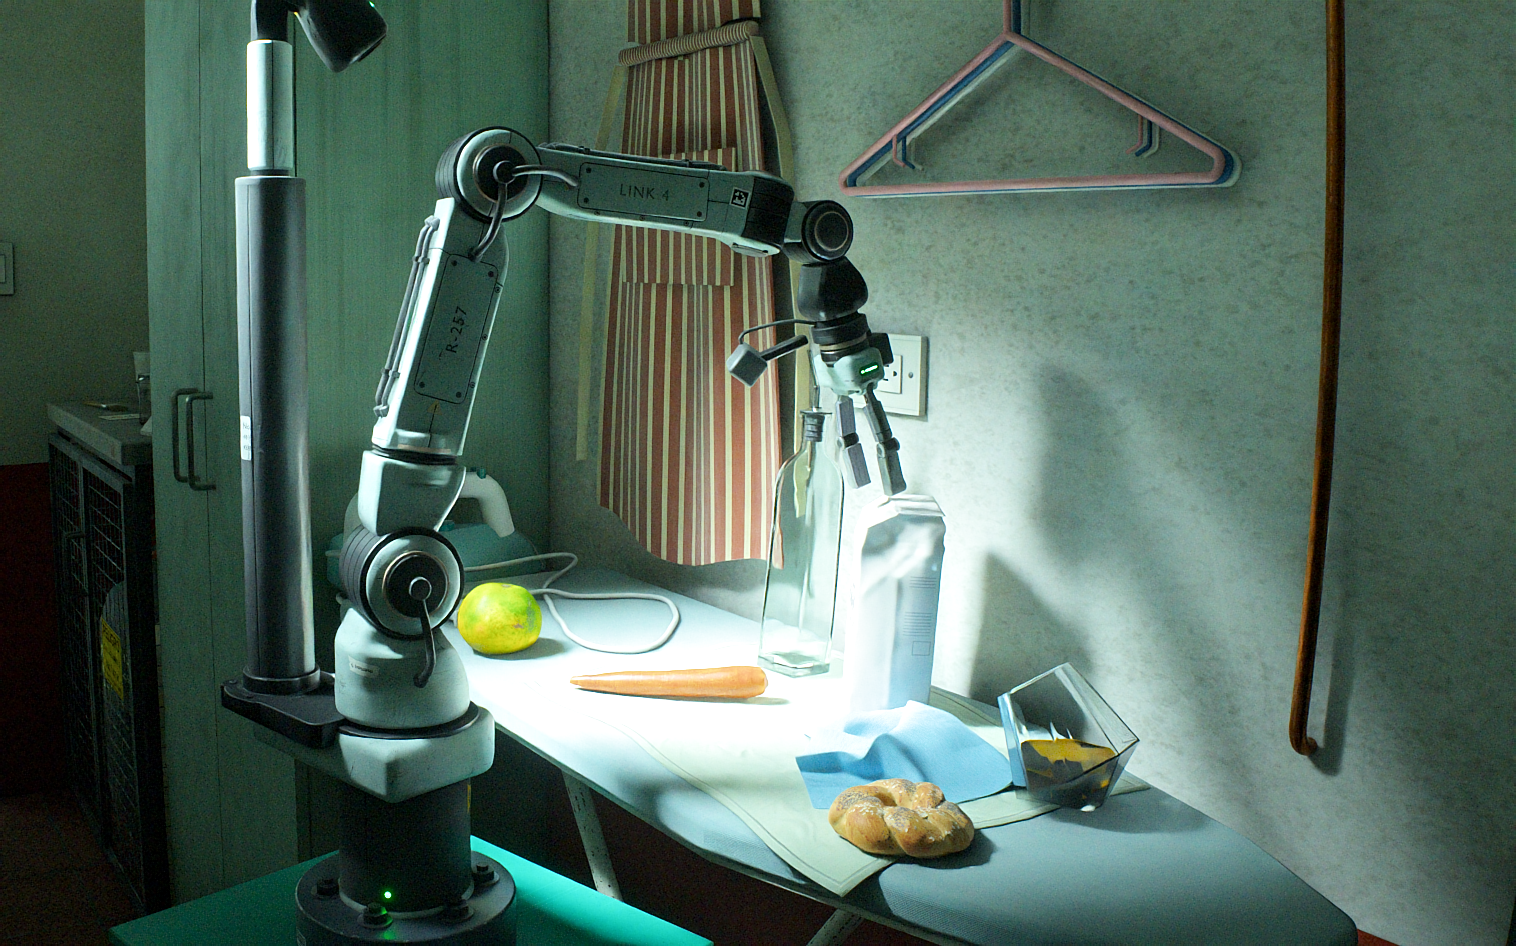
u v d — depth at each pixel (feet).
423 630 3.018
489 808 5.917
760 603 4.626
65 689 9.889
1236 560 2.968
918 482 3.920
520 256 5.708
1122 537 3.268
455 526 5.332
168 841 8.186
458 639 4.332
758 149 4.292
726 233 3.240
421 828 3.070
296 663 3.268
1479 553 2.428
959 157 3.691
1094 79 3.106
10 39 9.559
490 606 4.093
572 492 5.728
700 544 4.747
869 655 3.417
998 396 3.623
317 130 5.220
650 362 4.908
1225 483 2.988
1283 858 2.854
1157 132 3.043
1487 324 2.391
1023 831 2.748
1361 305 2.647
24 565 10.008
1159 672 3.176
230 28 5.681
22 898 8.418
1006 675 3.639
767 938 4.651
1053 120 3.381
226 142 5.801
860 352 3.368
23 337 9.844
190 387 6.538
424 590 3.004
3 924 8.051
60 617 9.822
